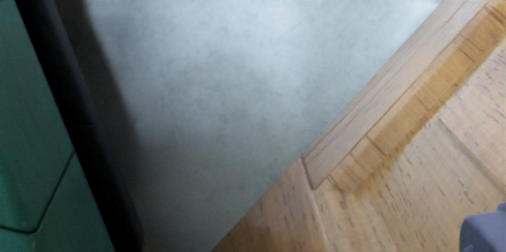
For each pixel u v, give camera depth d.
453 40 0.376
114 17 0.532
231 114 0.550
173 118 0.545
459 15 0.392
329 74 0.557
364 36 0.558
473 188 0.277
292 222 0.366
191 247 0.557
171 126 0.545
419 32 0.418
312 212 0.357
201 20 0.540
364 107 0.401
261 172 0.558
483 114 0.304
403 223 0.310
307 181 0.389
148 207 0.550
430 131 0.333
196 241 0.557
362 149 0.372
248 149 0.555
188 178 0.551
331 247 0.320
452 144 0.309
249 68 0.549
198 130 0.548
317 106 0.559
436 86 0.371
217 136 0.551
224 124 0.551
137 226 0.454
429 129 0.335
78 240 0.351
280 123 0.556
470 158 0.290
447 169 0.301
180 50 0.540
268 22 0.547
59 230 0.331
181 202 0.553
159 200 0.550
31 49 0.381
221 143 0.552
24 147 0.325
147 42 0.537
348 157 0.374
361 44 0.558
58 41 0.429
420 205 0.305
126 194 0.455
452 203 0.284
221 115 0.550
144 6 0.534
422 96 0.371
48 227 0.320
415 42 0.412
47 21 0.426
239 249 0.392
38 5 0.423
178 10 0.537
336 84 0.559
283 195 0.399
